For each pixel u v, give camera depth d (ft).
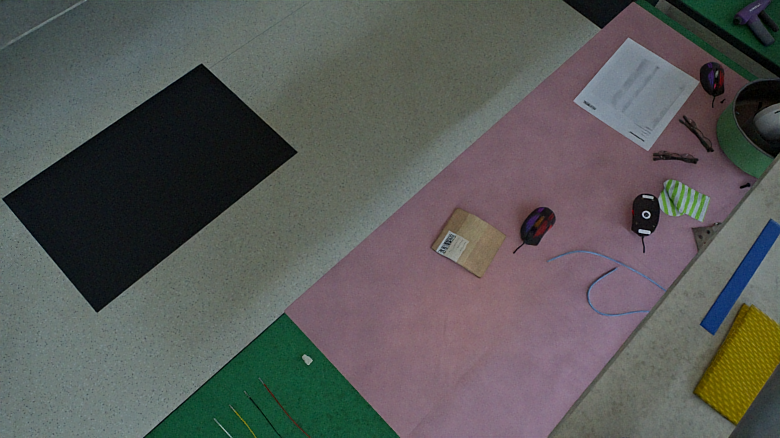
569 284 3.824
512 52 7.799
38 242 6.303
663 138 4.363
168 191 6.612
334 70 7.511
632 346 2.175
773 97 4.439
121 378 5.750
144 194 6.580
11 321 5.929
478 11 8.081
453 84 7.518
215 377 3.455
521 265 3.863
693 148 4.339
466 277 3.806
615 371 2.131
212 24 7.727
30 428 5.513
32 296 6.050
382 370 3.522
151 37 7.579
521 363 3.585
